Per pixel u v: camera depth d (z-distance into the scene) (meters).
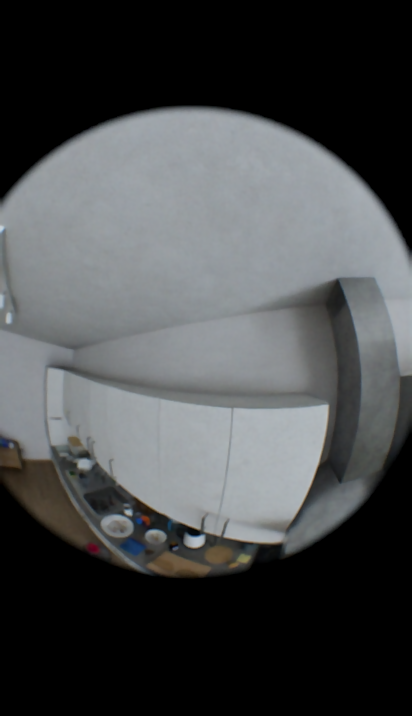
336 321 0.442
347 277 0.318
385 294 0.249
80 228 0.244
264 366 0.673
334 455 0.286
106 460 0.683
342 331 0.394
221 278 0.507
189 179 0.167
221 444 0.388
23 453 0.850
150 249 0.374
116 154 0.079
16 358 1.328
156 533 0.376
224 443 0.384
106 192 0.167
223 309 0.755
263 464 0.300
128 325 1.037
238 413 0.392
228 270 0.460
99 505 0.595
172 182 0.174
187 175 0.157
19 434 0.971
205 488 0.355
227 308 0.740
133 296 0.643
